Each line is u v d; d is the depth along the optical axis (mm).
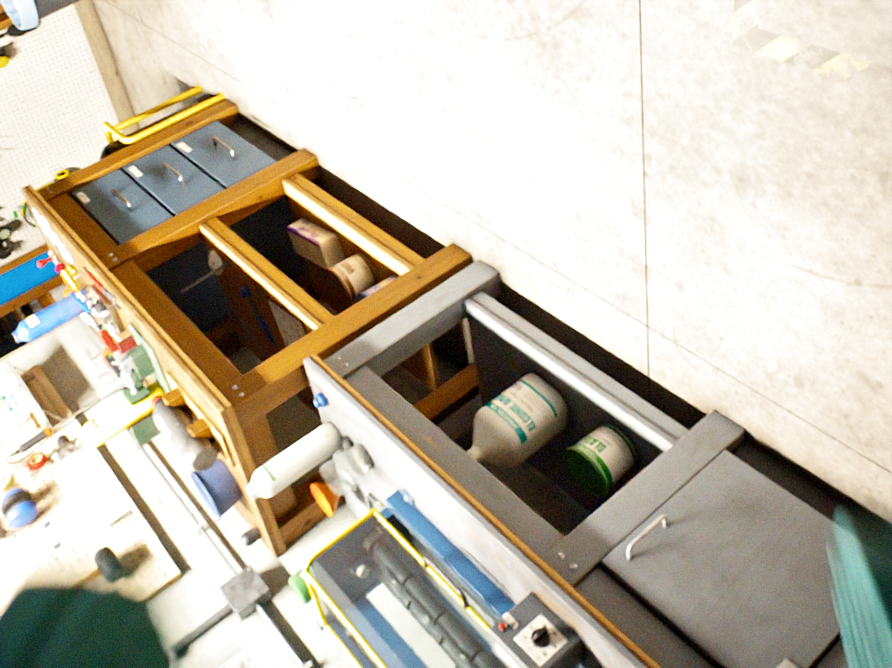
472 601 2359
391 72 2780
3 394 3544
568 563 2023
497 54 2323
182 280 3462
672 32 1837
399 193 3108
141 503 3115
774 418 2128
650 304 2299
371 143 3102
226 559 2860
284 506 2854
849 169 1657
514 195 2558
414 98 2744
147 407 2987
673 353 2317
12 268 5201
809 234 1798
